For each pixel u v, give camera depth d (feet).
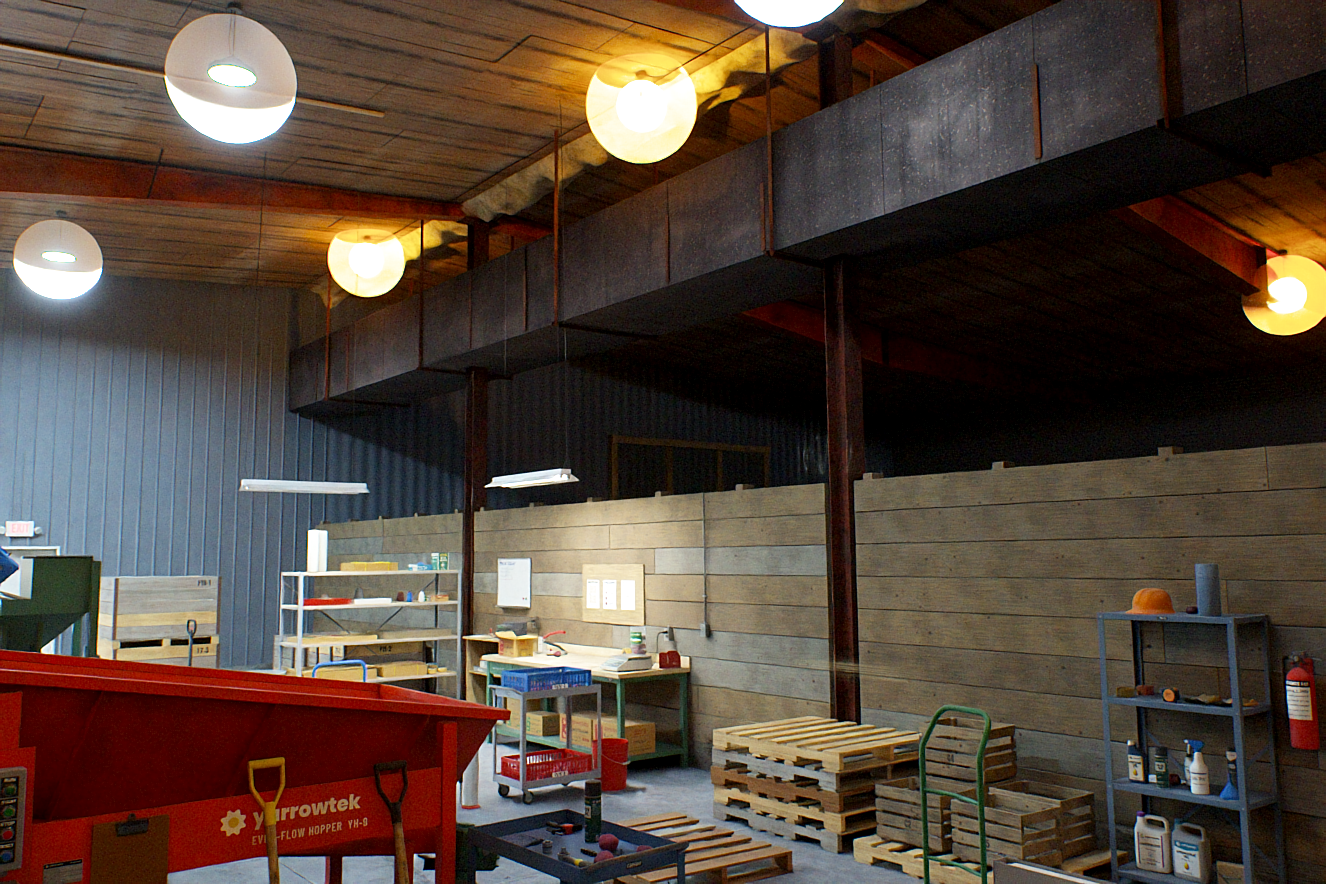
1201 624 19.968
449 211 43.731
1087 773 21.563
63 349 49.684
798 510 28.405
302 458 56.130
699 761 30.918
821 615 27.534
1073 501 22.174
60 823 11.036
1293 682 18.232
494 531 41.187
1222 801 18.216
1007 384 67.067
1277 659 18.894
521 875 20.742
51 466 48.876
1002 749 21.892
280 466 55.379
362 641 38.515
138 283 51.974
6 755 10.752
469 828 13.307
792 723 26.232
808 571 27.991
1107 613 20.049
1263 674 19.057
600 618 35.166
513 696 27.124
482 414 43.420
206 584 44.068
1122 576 21.238
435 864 13.657
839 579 27.437
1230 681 19.493
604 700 34.802
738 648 29.915
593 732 31.420
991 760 21.621
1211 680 19.758
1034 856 21.684
